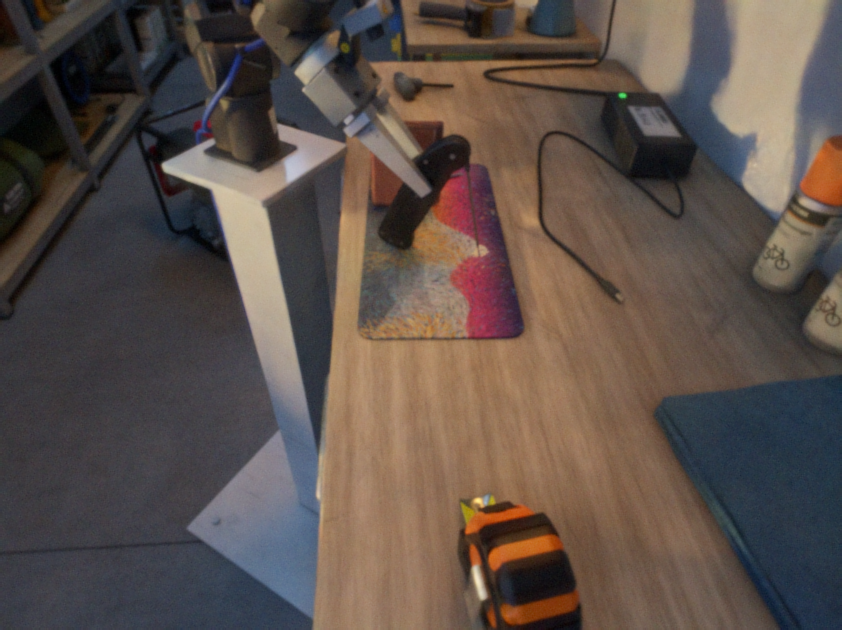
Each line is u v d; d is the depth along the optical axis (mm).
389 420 468
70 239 2181
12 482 1407
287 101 3204
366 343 534
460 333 541
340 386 494
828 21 614
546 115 930
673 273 619
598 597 365
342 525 400
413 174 555
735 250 653
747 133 757
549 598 282
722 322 561
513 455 444
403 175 558
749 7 743
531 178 773
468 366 514
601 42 1222
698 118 873
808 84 646
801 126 659
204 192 1845
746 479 416
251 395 1621
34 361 1708
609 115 856
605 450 449
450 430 461
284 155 735
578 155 825
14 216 1968
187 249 2142
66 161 2441
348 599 363
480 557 308
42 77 2107
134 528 1322
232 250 828
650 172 766
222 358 1726
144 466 1444
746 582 373
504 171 787
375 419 468
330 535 394
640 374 509
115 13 2704
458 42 1207
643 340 541
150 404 1592
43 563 1259
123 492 1390
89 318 1852
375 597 364
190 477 1423
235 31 626
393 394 488
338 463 437
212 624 1170
